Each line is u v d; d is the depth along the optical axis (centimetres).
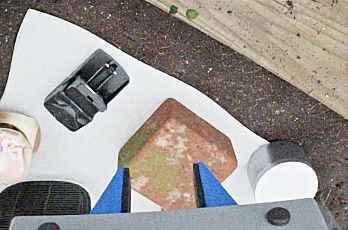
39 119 56.0
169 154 51.7
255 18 44.8
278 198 56.9
